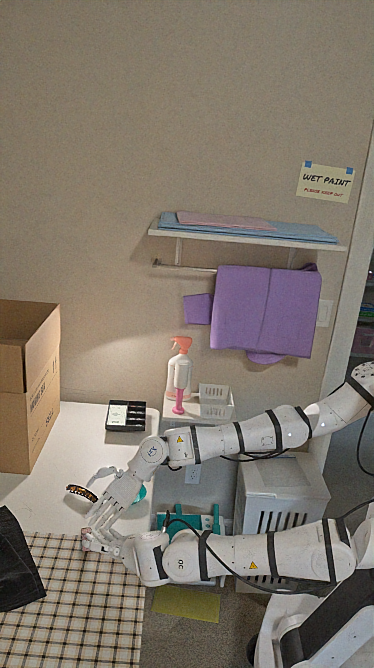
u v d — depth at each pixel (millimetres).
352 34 1548
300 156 1690
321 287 1863
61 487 1481
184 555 948
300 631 1364
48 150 1685
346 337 1928
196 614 1893
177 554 951
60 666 952
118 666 964
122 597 1125
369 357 4736
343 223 1774
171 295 1877
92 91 1616
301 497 1780
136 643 1016
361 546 904
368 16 1528
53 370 1741
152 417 1924
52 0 1515
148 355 1969
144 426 1754
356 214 1752
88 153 1689
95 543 1069
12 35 1552
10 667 938
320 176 1713
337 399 1272
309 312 1754
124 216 1769
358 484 2799
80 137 1670
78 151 1687
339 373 1987
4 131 1662
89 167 1706
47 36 1554
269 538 944
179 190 1735
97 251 1816
